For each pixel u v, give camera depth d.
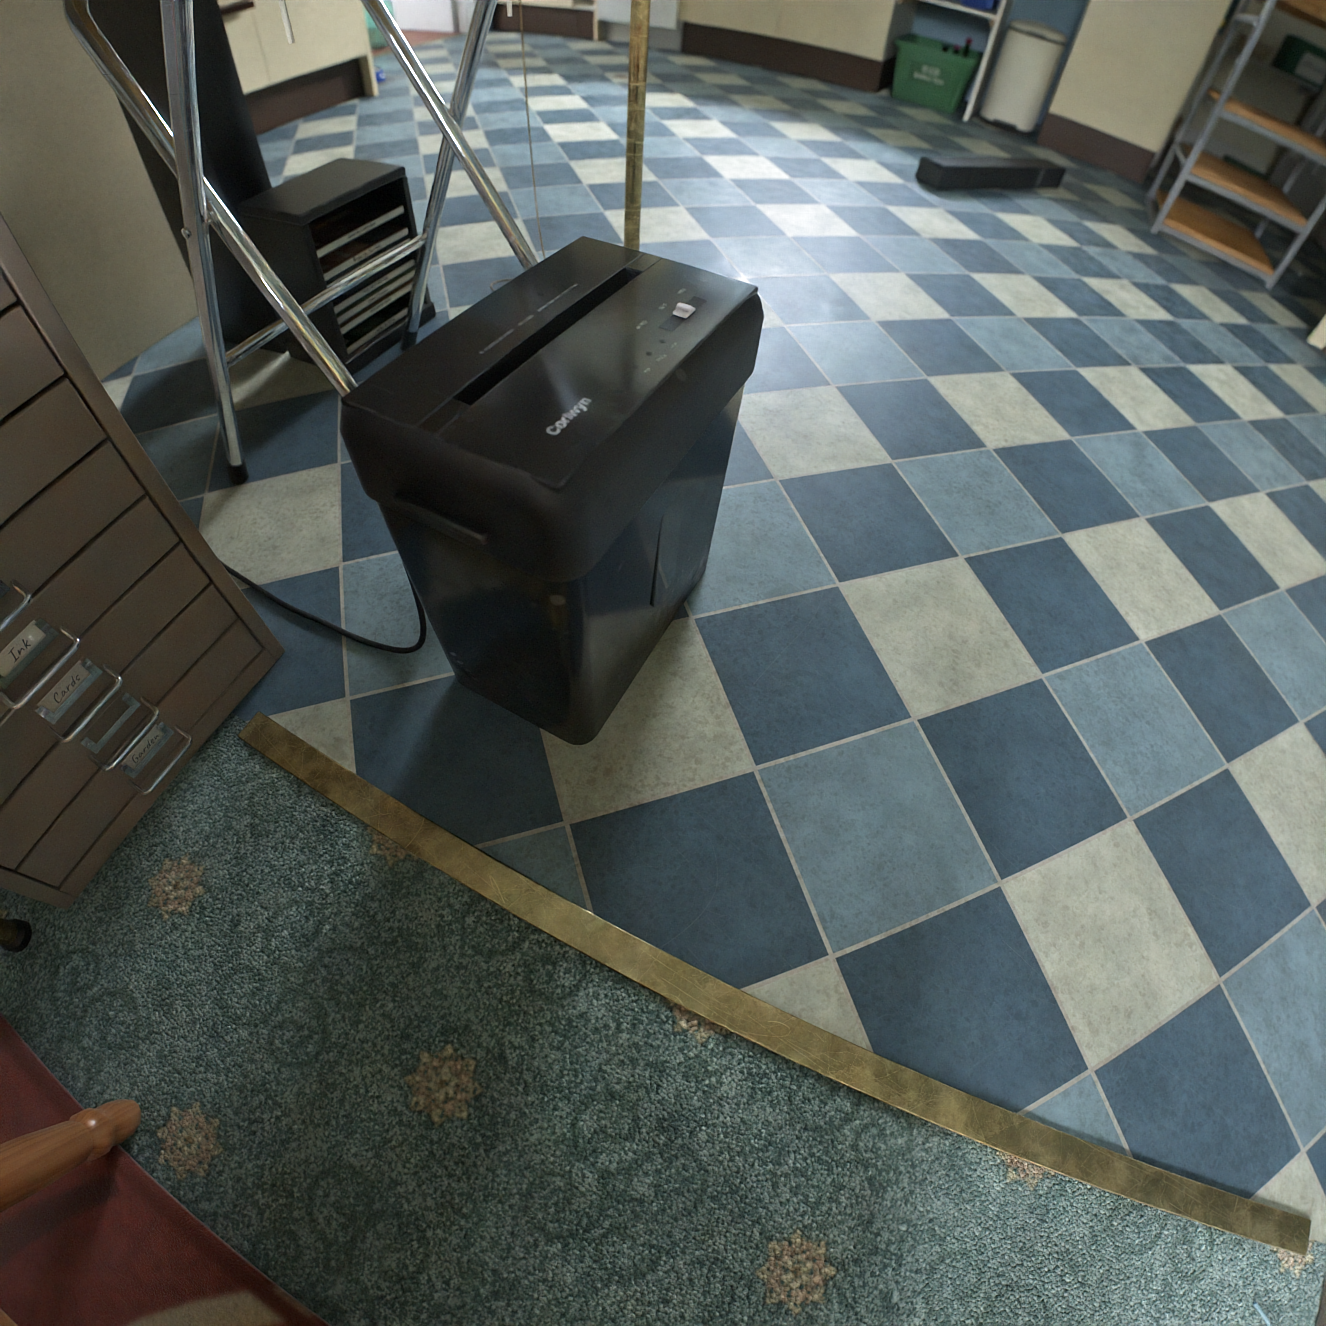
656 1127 0.481
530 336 0.438
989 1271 0.423
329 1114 0.460
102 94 0.723
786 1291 0.415
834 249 1.375
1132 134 2.078
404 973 0.530
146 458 0.447
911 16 2.421
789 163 1.716
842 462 0.942
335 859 0.578
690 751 0.671
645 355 0.432
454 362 0.415
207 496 0.820
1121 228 1.801
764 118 2.002
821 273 1.294
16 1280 0.336
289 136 1.723
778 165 1.695
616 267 0.504
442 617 0.563
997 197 1.772
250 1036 0.484
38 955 0.489
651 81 2.225
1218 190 1.627
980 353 1.172
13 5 0.548
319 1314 0.376
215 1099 0.452
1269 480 1.068
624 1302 0.406
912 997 0.550
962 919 0.592
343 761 0.633
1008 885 0.613
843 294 1.247
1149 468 1.028
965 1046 0.527
